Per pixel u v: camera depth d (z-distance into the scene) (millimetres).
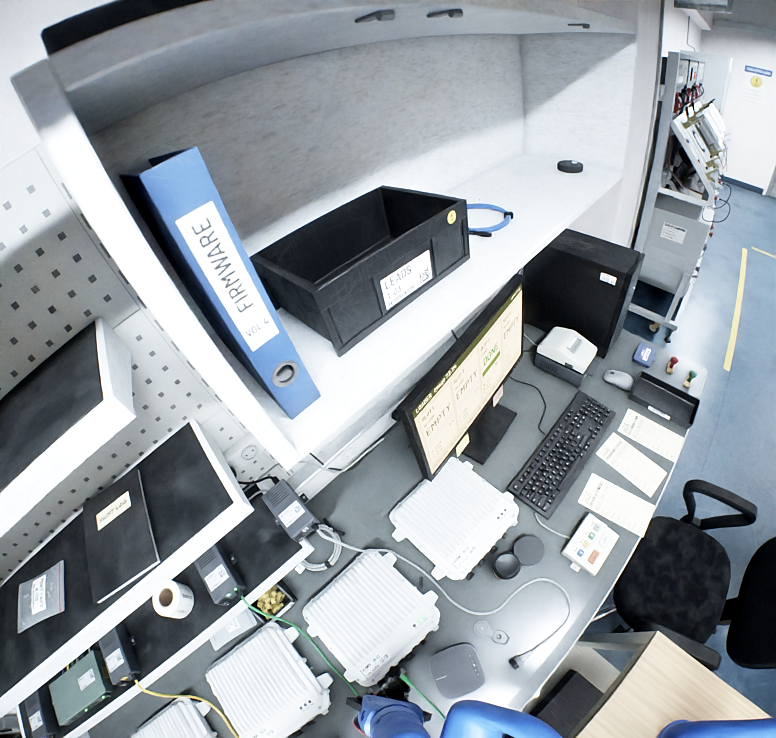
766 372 1736
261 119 470
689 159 1365
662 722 409
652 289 2526
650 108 1199
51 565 428
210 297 284
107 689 448
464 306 512
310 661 695
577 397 1053
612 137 762
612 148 783
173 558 428
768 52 2198
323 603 735
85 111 183
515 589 738
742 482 1363
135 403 522
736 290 2311
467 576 754
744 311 2138
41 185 293
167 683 659
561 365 1093
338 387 450
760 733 122
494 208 712
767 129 2878
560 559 760
